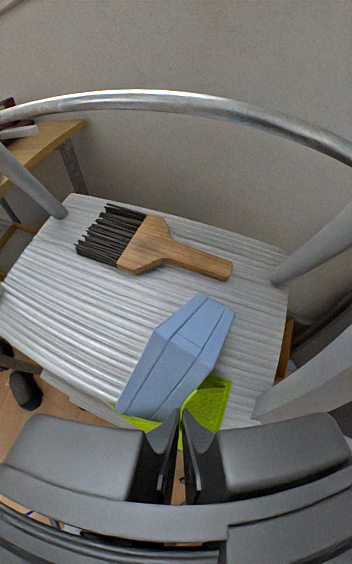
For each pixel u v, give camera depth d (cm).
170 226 30.3
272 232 51.9
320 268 54.0
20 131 30.1
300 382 12.3
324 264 52.1
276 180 39.5
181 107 7.8
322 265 52.7
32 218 96.8
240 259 27.2
